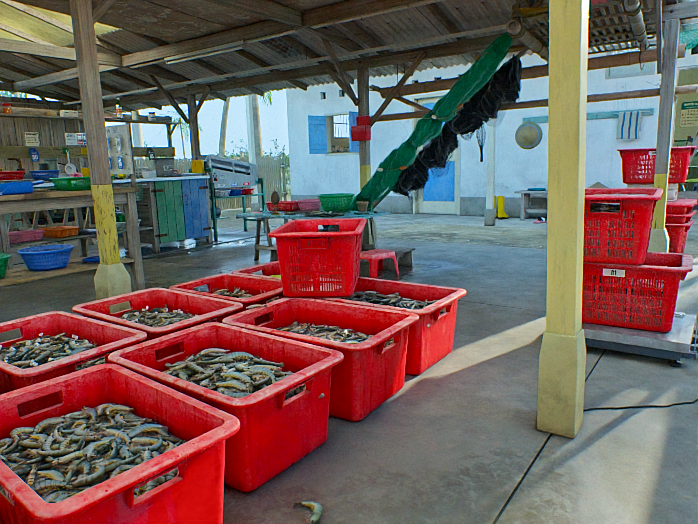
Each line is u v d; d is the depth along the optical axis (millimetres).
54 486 1220
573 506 1459
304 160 10847
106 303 2624
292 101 10775
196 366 1912
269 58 6078
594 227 2451
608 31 4311
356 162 10123
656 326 2458
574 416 1789
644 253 2388
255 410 1513
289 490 1571
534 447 1762
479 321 3145
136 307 2753
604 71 7466
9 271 3580
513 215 8535
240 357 1992
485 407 2056
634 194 2748
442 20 4588
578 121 1647
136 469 1130
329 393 1796
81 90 3207
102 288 3378
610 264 2479
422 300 2733
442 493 1534
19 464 1333
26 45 5429
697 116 9991
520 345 2722
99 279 3381
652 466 1634
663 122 4043
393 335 2002
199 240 7037
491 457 1711
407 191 5255
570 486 1548
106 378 1731
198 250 6189
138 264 3955
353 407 1944
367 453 1758
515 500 1492
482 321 3144
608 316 2567
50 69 7397
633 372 2341
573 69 1630
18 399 1541
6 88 7831
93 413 1572
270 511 1479
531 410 2020
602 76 7491
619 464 1650
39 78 7440
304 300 2524
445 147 4892
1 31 6213
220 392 1661
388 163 4985
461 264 4869
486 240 6248
